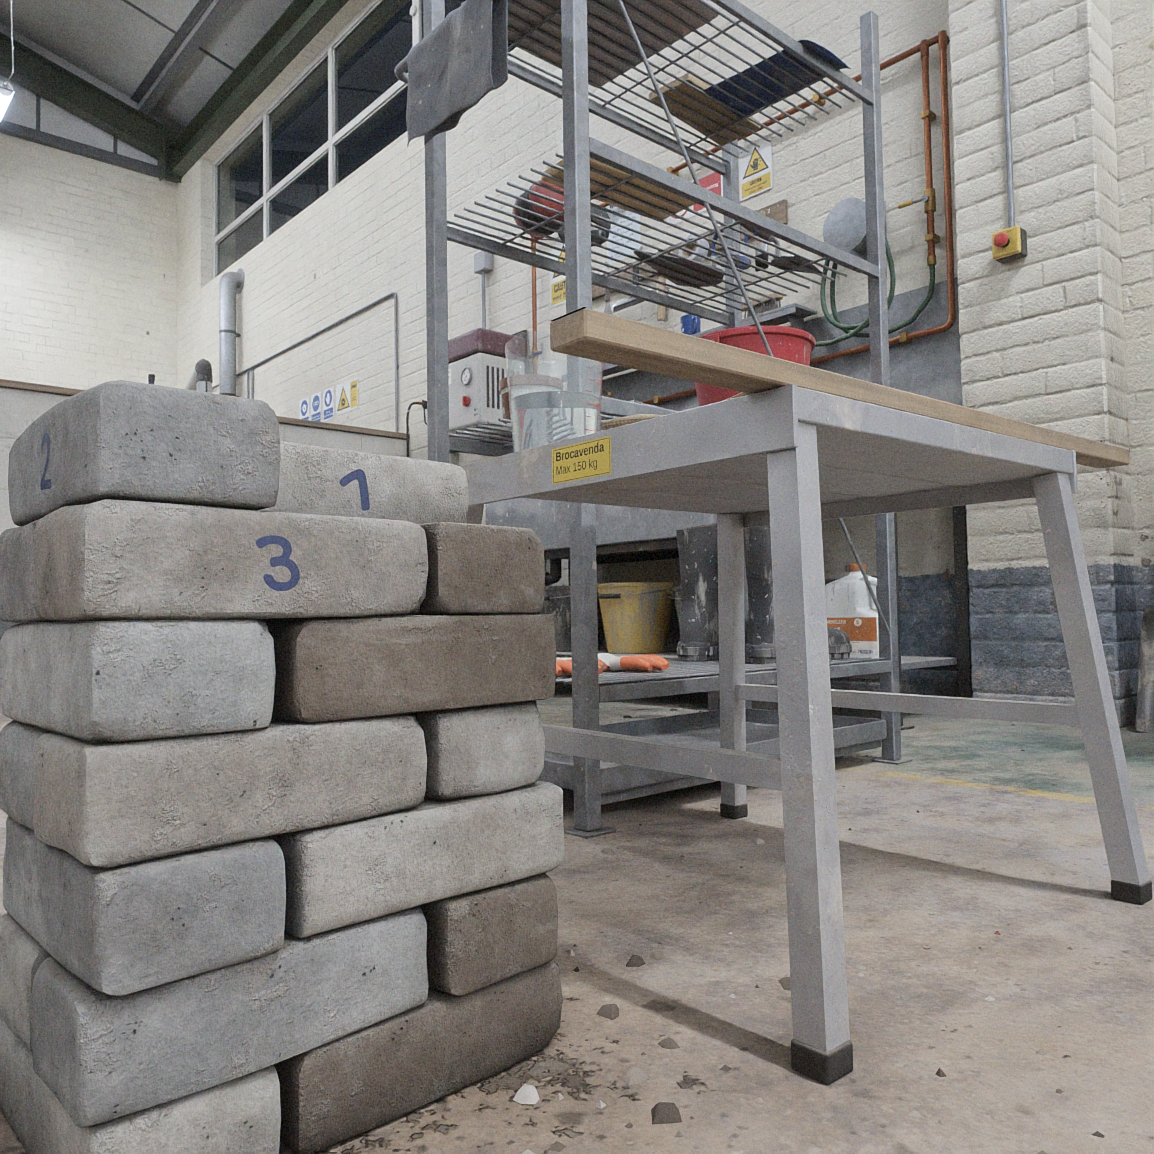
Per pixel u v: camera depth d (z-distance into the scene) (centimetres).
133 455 49.3
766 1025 71.8
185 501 51.5
